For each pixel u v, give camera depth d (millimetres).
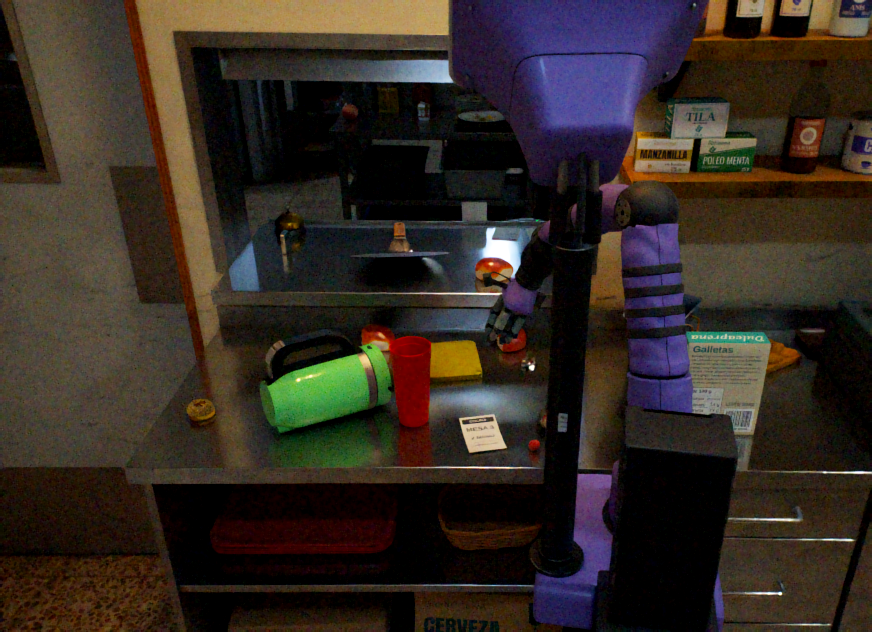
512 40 923
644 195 1214
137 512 2506
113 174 1995
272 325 2078
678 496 1004
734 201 1934
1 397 2309
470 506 2000
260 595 2088
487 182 4286
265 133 6131
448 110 4579
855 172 1739
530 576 1807
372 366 1660
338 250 2130
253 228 5302
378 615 2026
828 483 1558
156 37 1768
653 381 1223
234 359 1929
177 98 1829
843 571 1708
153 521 1680
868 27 1619
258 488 2043
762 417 1712
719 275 2026
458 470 1552
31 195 2024
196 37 1763
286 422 1597
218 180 1948
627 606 1105
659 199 1210
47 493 2472
